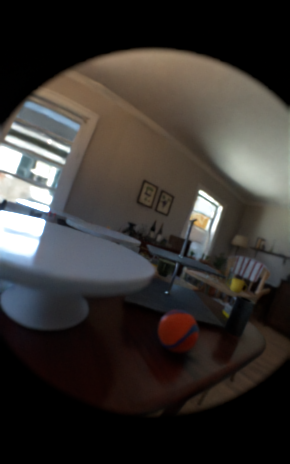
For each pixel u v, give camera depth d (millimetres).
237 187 3346
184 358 232
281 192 2794
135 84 1602
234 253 3881
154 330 286
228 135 1947
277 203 3298
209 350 270
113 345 214
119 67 1399
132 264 234
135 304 347
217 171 2997
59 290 118
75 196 1906
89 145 1874
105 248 283
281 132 1526
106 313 289
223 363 241
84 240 289
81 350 185
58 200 1799
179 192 2754
